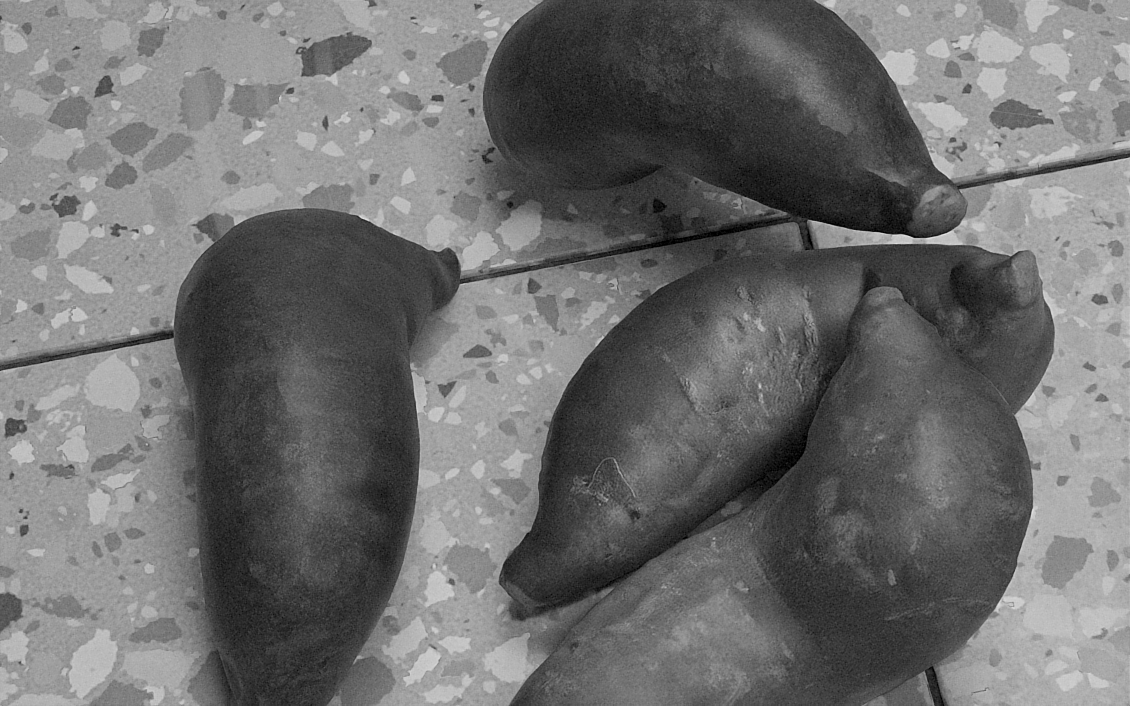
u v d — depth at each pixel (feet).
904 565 2.242
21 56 2.919
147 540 2.601
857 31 2.874
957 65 2.843
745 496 2.590
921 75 2.839
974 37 2.861
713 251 2.738
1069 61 2.838
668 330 2.447
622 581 2.550
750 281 2.460
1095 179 2.757
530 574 2.458
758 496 2.589
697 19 2.466
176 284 2.753
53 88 2.894
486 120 2.710
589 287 2.724
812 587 2.280
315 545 2.361
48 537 2.608
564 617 2.533
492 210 2.779
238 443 2.382
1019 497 2.268
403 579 2.564
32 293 2.757
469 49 2.890
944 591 2.251
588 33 2.531
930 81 2.834
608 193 2.782
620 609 2.333
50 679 2.529
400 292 2.561
